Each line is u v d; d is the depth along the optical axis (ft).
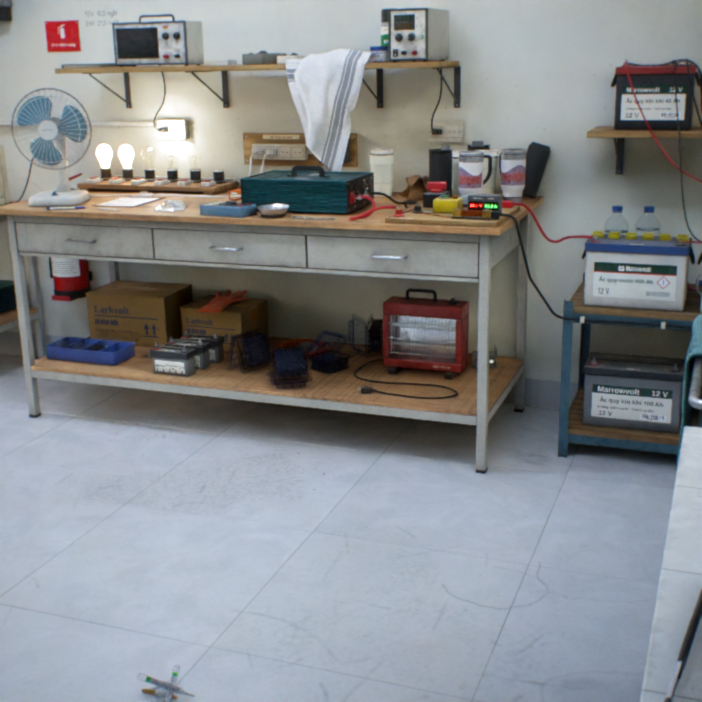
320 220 10.233
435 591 8.163
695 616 2.717
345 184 10.413
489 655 7.285
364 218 10.299
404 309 11.347
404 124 11.958
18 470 10.749
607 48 10.945
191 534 9.225
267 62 11.603
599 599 7.994
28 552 8.952
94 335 13.036
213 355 12.065
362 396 10.816
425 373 11.545
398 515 9.517
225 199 11.874
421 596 8.093
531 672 7.075
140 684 7.034
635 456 10.773
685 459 3.954
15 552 8.957
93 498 10.024
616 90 10.456
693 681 2.572
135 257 11.201
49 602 8.120
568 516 9.425
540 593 8.100
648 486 10.031
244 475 10.497
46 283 14.409
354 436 11.502
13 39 13.528
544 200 11.618
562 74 11.180
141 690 6.902
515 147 11.574
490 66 11.430
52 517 9.626
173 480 10.410
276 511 9.654
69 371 11.937
